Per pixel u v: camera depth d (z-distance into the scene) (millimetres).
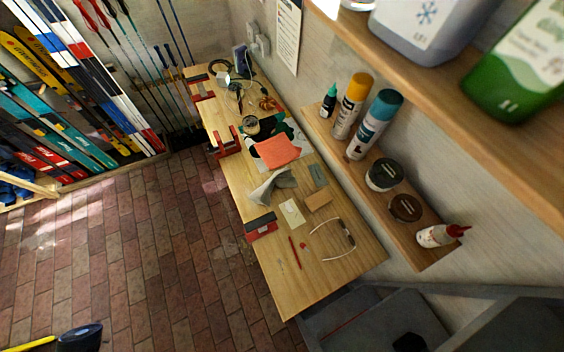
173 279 1521
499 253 429
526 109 228
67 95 1436
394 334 659
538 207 207
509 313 373
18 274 1510
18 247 1599
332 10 379
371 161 601
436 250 483
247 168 990
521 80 217
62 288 1475
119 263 1564
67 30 1151
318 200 881
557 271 353
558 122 254
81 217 1726
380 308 692
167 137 2159
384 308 692
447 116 254
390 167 518
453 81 288
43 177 1819
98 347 1206
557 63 193
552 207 198
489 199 410
